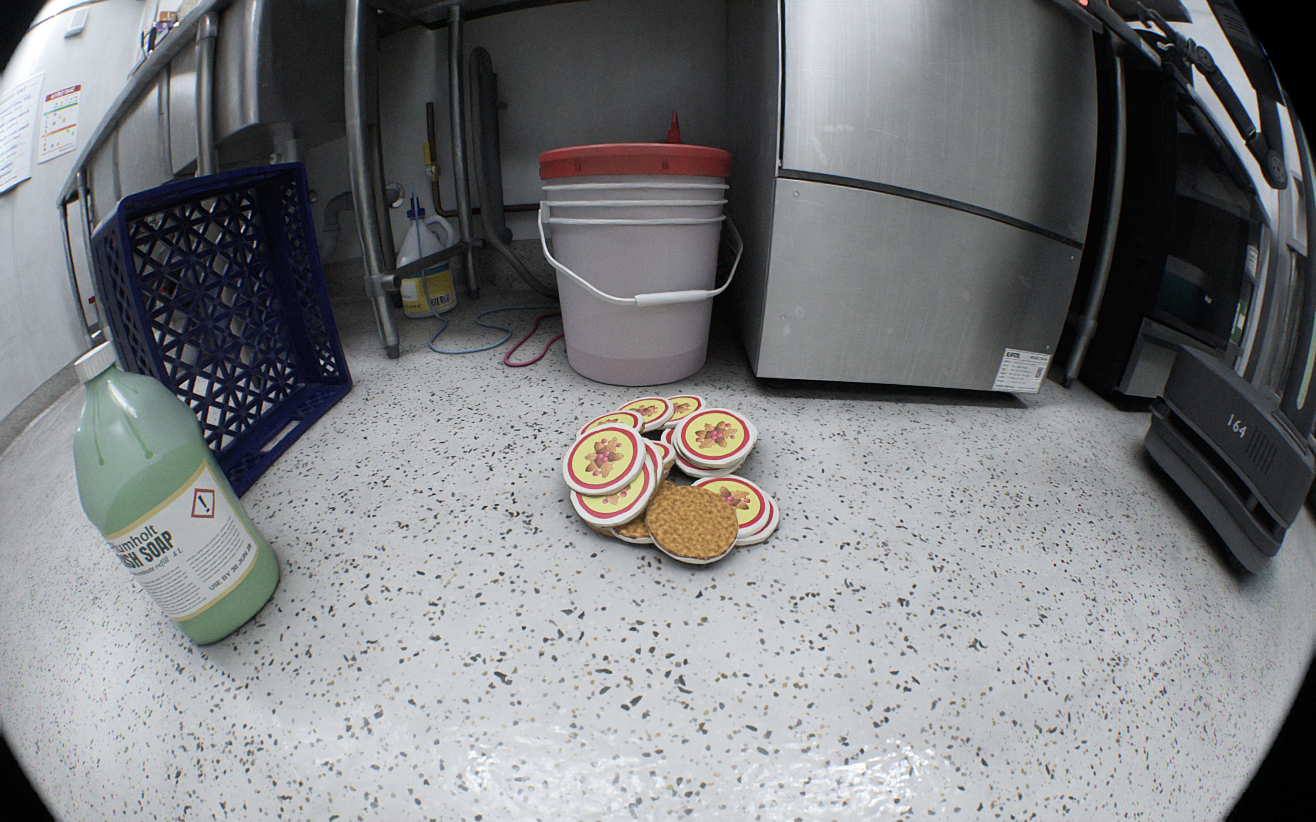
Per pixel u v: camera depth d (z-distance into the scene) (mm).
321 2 444
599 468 417
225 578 238
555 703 251
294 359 641
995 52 307
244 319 505
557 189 534
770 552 378
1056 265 454
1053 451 481
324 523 389
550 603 331
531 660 282
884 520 402
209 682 188
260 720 181
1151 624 182
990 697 208
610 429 448
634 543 393
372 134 857
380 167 918
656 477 406
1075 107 304
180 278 356
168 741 114
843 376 606
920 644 269
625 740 228
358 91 511
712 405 620
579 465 428
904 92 379
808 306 556
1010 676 217
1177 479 304
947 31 313
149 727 111
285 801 132
